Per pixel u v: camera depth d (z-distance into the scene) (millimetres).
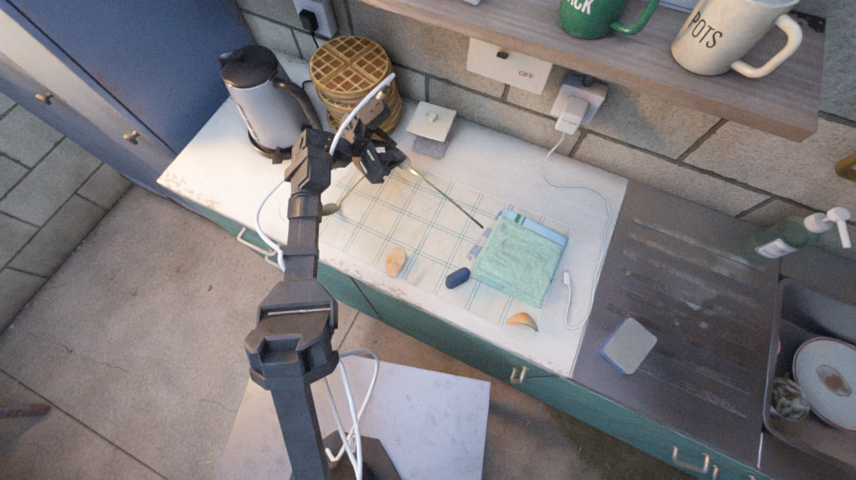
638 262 803
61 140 1569
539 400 1516
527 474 1417
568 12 455
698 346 733
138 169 1397
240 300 1697
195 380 1566
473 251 816
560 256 794
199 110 993
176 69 888
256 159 922
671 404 695
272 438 687
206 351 1611
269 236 856
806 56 456
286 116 827
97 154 1543
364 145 655
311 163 536
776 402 837
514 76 693
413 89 956
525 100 822
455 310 769
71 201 1701
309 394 447
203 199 880
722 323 751
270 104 782
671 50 457
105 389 1558
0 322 1633
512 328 752
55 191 1625
